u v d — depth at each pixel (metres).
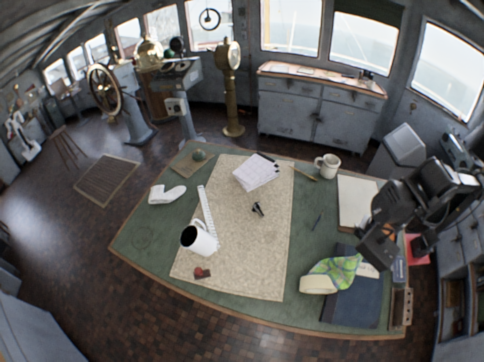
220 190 0.800
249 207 0.737
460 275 0.807
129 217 0.711
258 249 0.617
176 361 0.839
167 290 1.226
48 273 1.103
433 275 1.064
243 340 0.984
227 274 0.559
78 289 1.091
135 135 2.486
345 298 0.460
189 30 2.226
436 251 1.142
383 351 0.755
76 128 3.357
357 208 0.706
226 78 2.006
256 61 2.364
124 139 2.696
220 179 0.843
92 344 0.766
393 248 0.228
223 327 1.051
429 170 0.222
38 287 0.941
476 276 0.551
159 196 0.756
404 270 0.488
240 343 0.969
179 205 0.754
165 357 0.849
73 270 1.211
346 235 0.634
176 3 1.868
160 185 0.822
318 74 1.851
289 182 0.818
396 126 1.942
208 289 0.527
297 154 2.254
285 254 0.600
